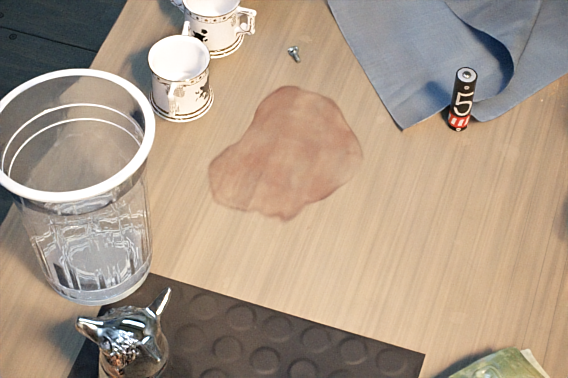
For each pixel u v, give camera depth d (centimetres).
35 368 77.9
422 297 81.3
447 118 89.7
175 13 94.9
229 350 78.5
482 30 92.3
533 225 84.6
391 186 86.2
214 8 93.9
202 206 85.0
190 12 89.9
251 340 78.9
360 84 91.3
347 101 90.4
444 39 93.7
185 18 91.3
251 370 77.7
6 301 80.5
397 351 78.7
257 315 79.9
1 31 195.5
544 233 84.3
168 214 84.6
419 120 88.5
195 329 79.3
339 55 92.8
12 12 197.8
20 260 82.3
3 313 80.0
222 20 89.9
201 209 84.9
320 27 94.4
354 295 81.3
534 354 79.1
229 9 93.4
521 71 92.1
